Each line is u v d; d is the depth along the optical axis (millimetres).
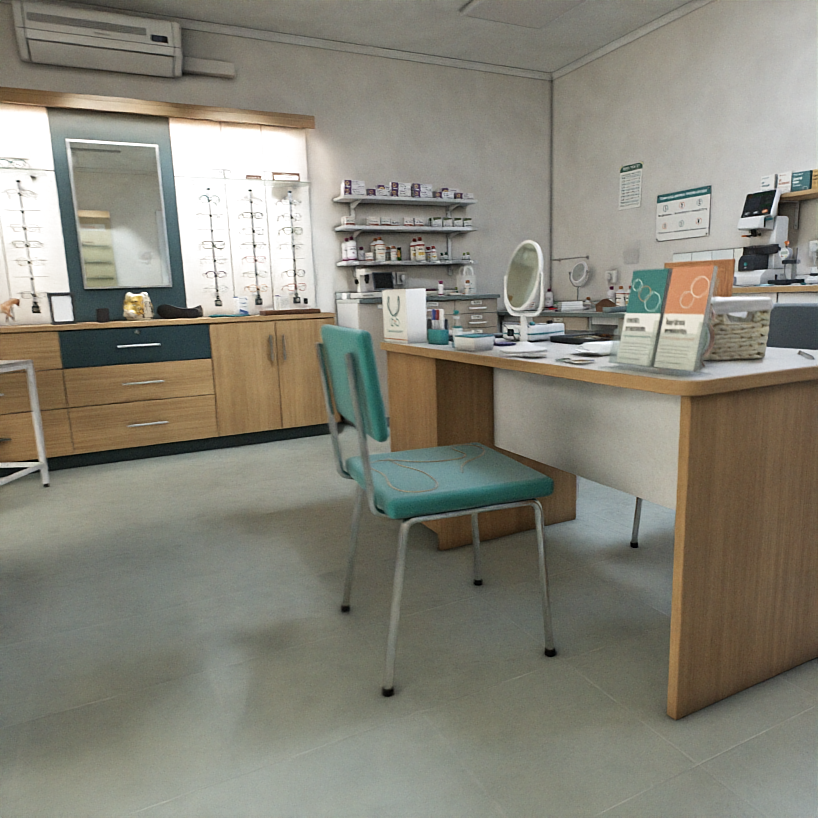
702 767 1214
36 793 1206
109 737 1355
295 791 1189
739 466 1314
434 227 4576
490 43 4366
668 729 1321
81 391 3529
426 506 1422
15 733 1378
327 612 1861
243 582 2078
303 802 1163
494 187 4975
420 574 2092
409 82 4542
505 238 5089
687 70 3940
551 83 5065
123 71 3695
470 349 1936
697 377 1232
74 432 3544
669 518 2517
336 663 1600
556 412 1966
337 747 1301
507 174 5010
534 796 1158
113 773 1251
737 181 3719
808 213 3372
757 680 1456
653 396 1607
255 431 3996
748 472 1330
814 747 1255
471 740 1308
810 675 1485
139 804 1171
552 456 2008
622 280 4618
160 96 3858
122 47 3560
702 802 1132
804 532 1452
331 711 1415
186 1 3604
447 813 1127
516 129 4986
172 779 1230
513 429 2188
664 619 1757
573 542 2312
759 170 3591
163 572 2176
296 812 1140
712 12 3745
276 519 2661
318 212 4390
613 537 2345
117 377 3599
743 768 1207
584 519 2538
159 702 1468
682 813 1109
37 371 3421
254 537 2468
